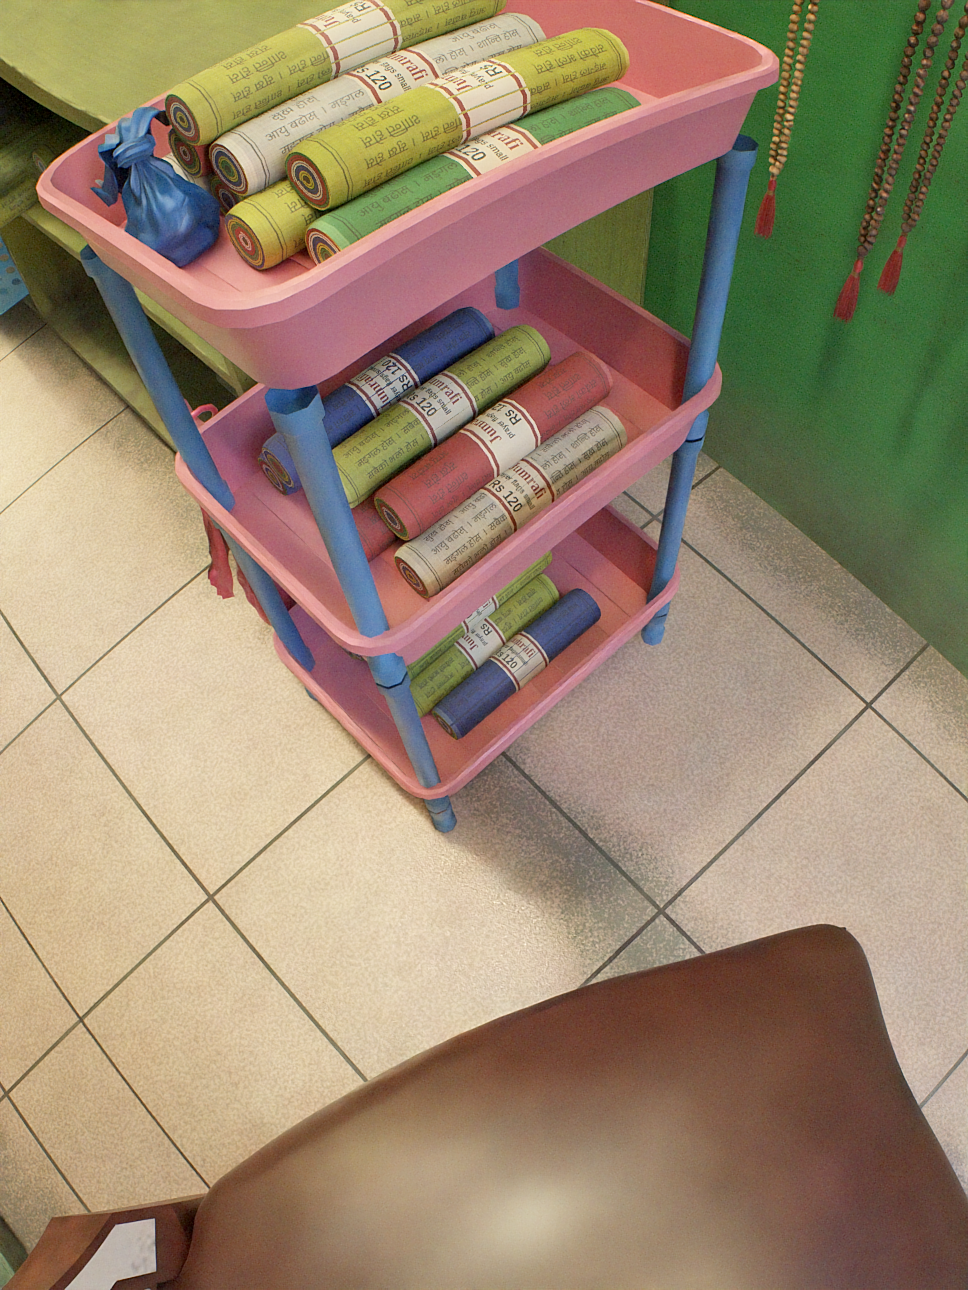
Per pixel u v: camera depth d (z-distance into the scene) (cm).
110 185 38.2
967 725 105.9
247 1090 96.4
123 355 118.3
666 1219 42.8
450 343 68.1
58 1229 41.5
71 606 113.2
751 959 50.3
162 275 33.7
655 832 103.2
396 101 36.0
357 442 65.0
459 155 38.8
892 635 109.2
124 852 103.9
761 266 83.3
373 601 57.9
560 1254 42.5
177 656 110.5
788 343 89.7
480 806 104.4
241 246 41.2
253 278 42.3
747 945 51.6
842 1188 43.6
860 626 109.6
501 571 67.2
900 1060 95.7
